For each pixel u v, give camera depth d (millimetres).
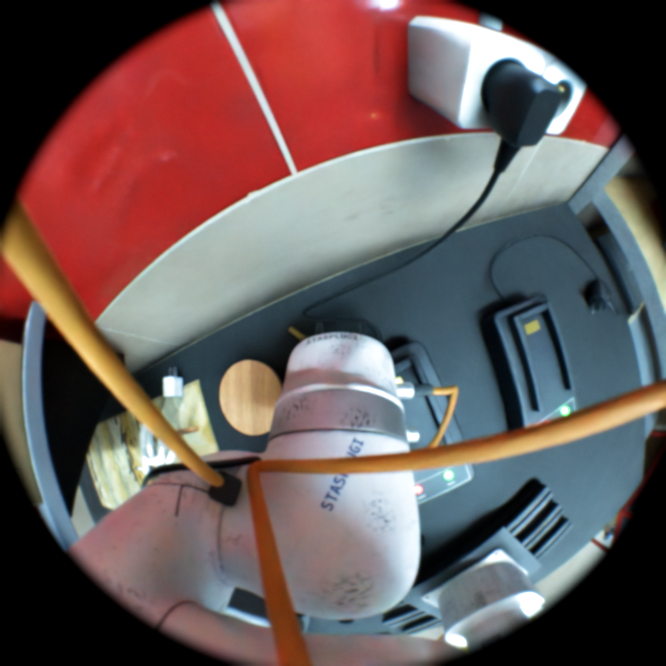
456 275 260
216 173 111
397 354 217
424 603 135
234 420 264
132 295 170
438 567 170
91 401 169
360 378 119
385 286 274
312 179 149
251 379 271
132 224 107
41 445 52
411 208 221
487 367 232
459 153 148
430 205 223
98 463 317
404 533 55
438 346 248
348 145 126
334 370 122
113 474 299
